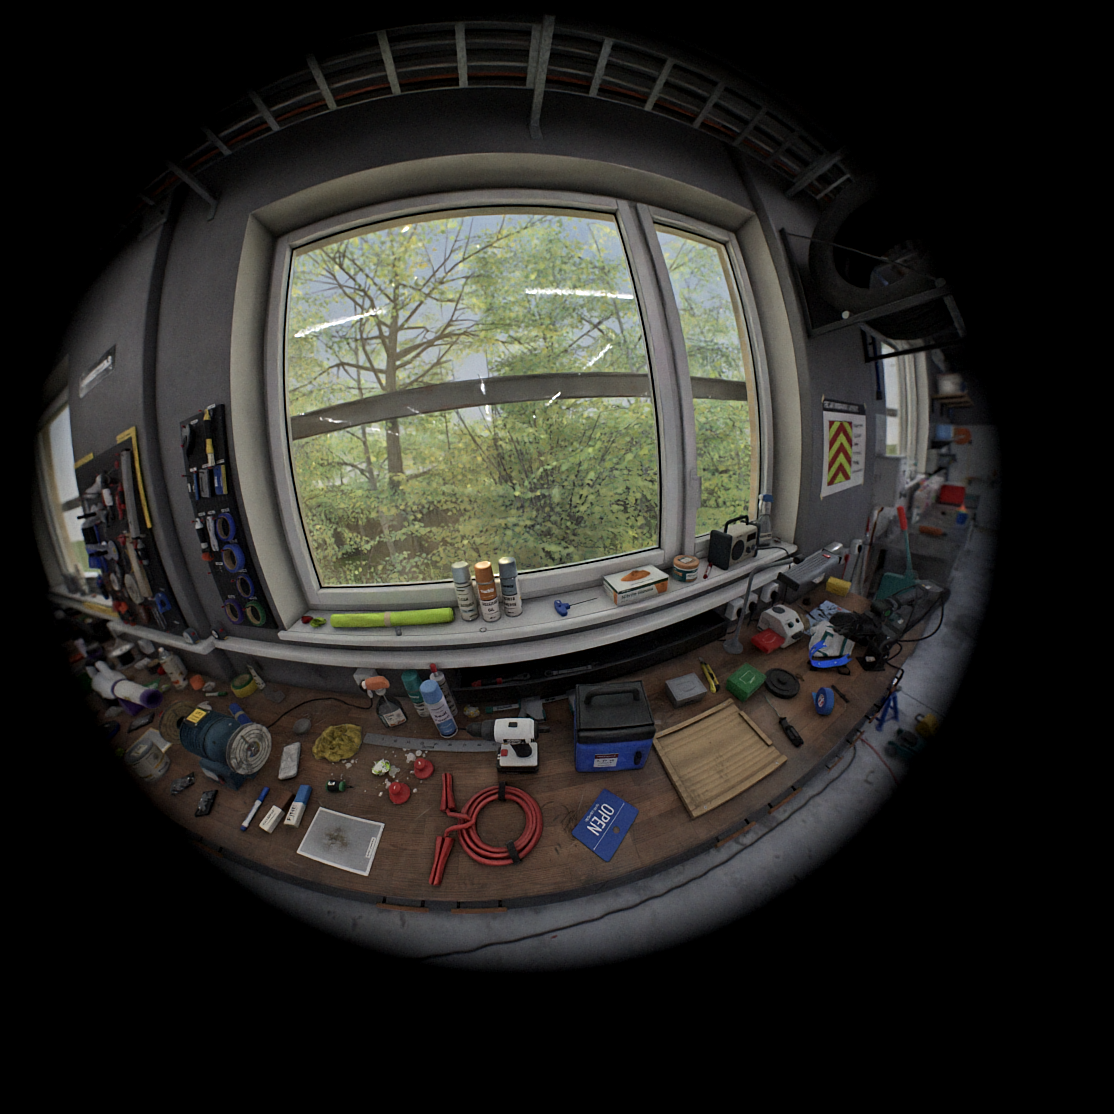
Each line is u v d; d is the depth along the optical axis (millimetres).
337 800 351
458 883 210
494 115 467
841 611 666
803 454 797
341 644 694
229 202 396
